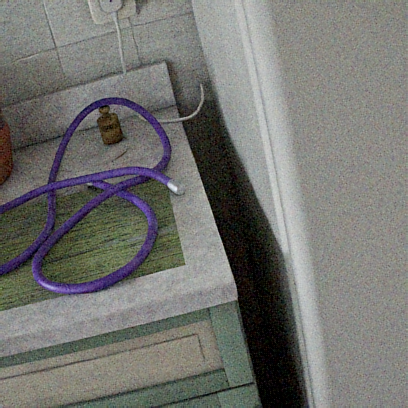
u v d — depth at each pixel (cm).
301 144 67.6
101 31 122.8
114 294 80.3
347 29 62.4
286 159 68.7
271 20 61.1
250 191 104.0
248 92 76.4
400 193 72.2
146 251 85.0
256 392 90.5
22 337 77.2
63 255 90.4
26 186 112.7
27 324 78.4
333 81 64.8
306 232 72.9
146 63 127.2
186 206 94.9
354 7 61.4
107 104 117.8
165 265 83.2
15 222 102.0
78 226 96.5
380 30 62.9
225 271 79.5
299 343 91.1
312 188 70.3
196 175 102.4
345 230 73.5
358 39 63.0
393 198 72.4
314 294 77.3
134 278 82.3
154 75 126.1
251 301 158.0
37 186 111.7
